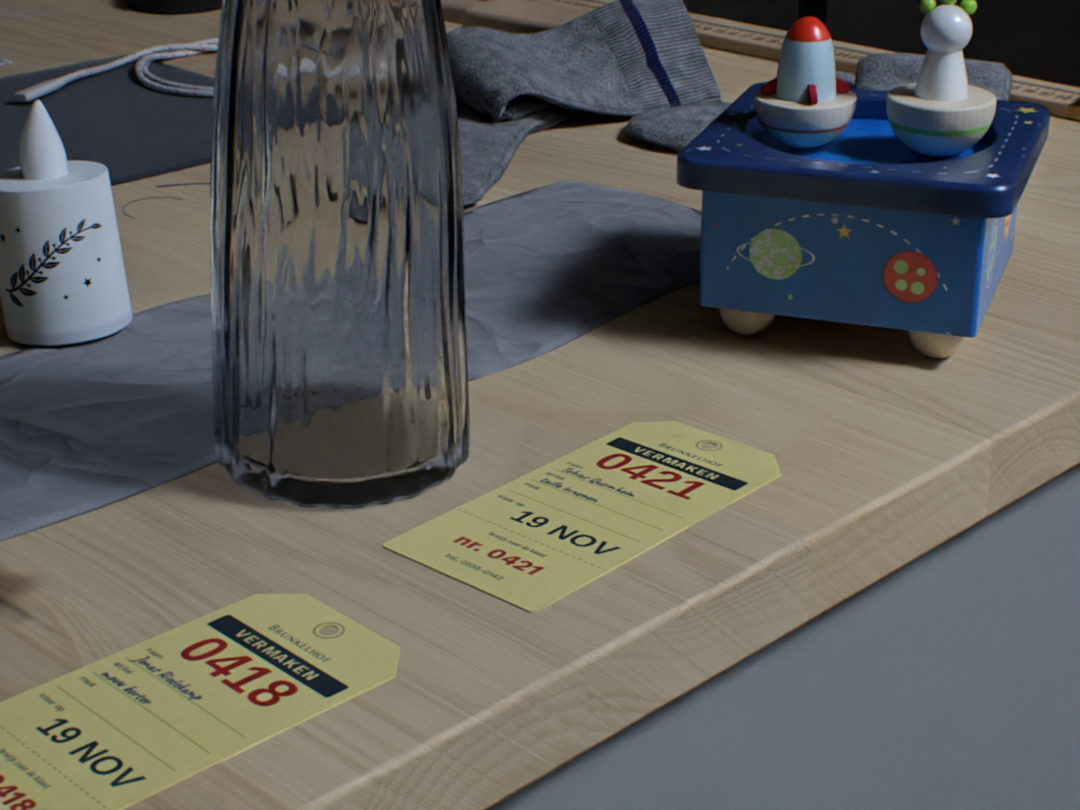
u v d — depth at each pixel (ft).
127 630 1.684
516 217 2.734
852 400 2.140
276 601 1.726
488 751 1.575
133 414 2.106
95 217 2.259
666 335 2.325
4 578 1.772
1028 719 2.378
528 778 1.624
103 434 2.057
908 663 2.115
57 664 1.632
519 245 2.625
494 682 1.602
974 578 2.170
